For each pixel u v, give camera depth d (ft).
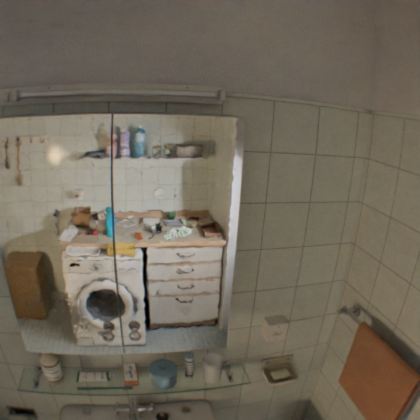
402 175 2.862
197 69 2.773
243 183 3.165
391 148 3.000
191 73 2.771
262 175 3.188
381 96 3.084
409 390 2.229
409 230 2.770
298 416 4.525
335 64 3.051
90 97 2.557
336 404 3.671
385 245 3.106
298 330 3.883
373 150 3.282
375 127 3.223
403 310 2.770
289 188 3.296
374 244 3.282
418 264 2.631
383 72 3.004
